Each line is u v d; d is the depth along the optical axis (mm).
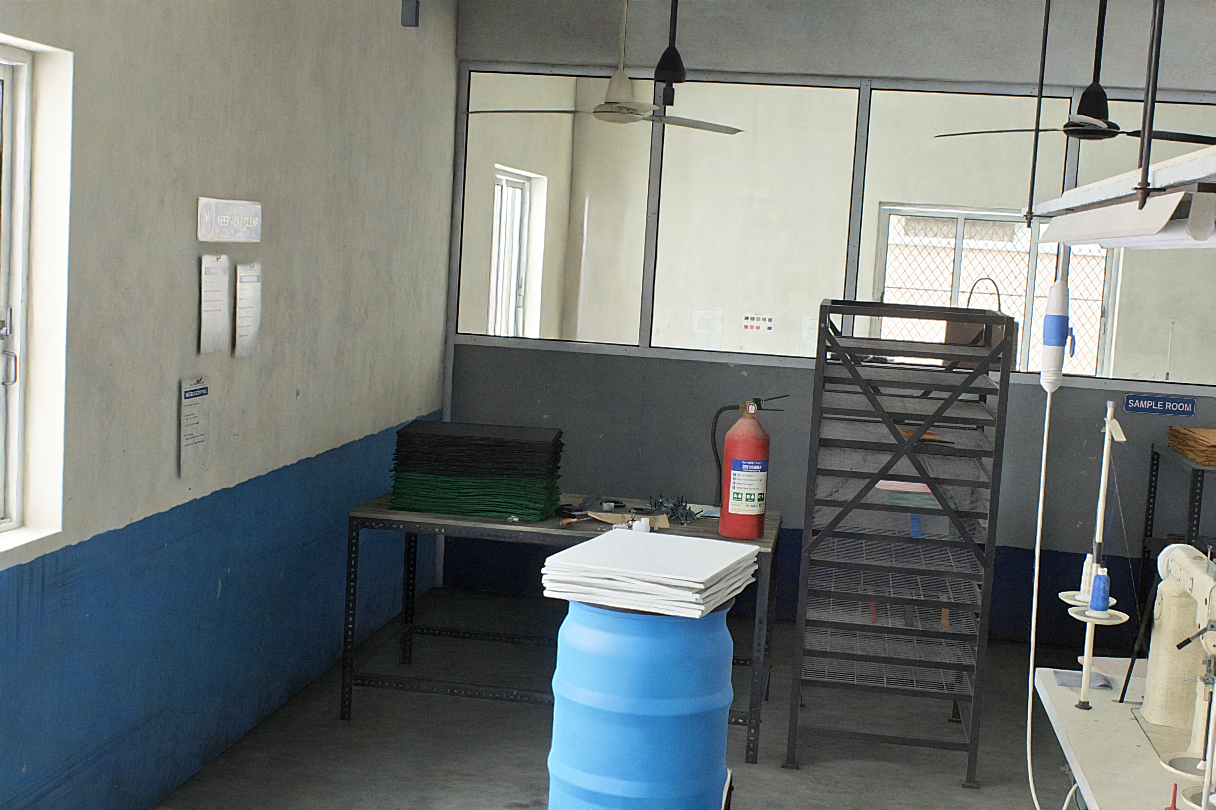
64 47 3898
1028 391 7429
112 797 4479
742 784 5283
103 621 4341
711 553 3397
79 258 4053
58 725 4128
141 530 4538
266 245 5341
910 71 7297
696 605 3133
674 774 3248
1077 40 7175
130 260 4341
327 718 5723
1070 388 7399
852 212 7473
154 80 4406
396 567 7249
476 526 5578
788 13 7357
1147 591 7429
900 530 5555
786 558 7672
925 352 5318
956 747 5392
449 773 5218
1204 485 7347
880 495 5639
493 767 5303
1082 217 2730
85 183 4055
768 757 5582
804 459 7615
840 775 5435
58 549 4058
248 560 5393
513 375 7794
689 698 3242
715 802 3342
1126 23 7137
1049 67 7204
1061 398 7409
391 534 7126
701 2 7412
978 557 5319
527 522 5603
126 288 4330
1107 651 7446
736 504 5553
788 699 6323
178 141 4590
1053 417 7422
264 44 5190
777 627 7528
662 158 7608
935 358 5315
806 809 5081
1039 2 7185
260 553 5502
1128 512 7410
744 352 7633
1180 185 2053
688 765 3261
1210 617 3232
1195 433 6889
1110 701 3742
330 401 6134
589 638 3266
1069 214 2940
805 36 7354
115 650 4429
